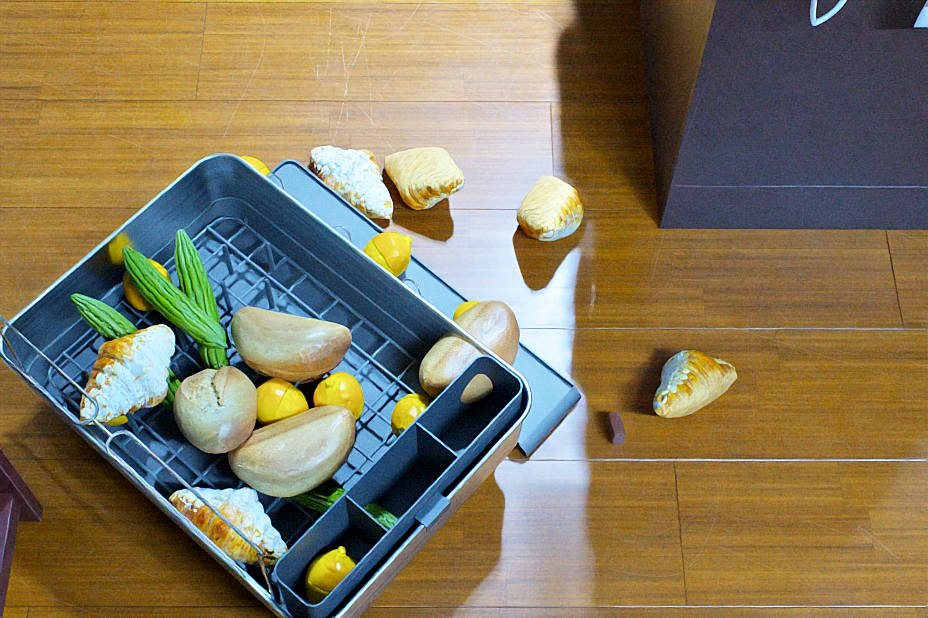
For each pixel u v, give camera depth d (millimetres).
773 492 1698
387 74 2020
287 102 1992
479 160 1945
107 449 1336
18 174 1925
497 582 1637
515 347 1611
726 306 1830
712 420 1746
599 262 1862
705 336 1807
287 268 1767
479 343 1583
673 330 1811
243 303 1710
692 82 1632
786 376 1779
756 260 1866
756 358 1791
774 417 1749
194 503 1507
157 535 1662
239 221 1775
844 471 1713
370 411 1667
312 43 2048
